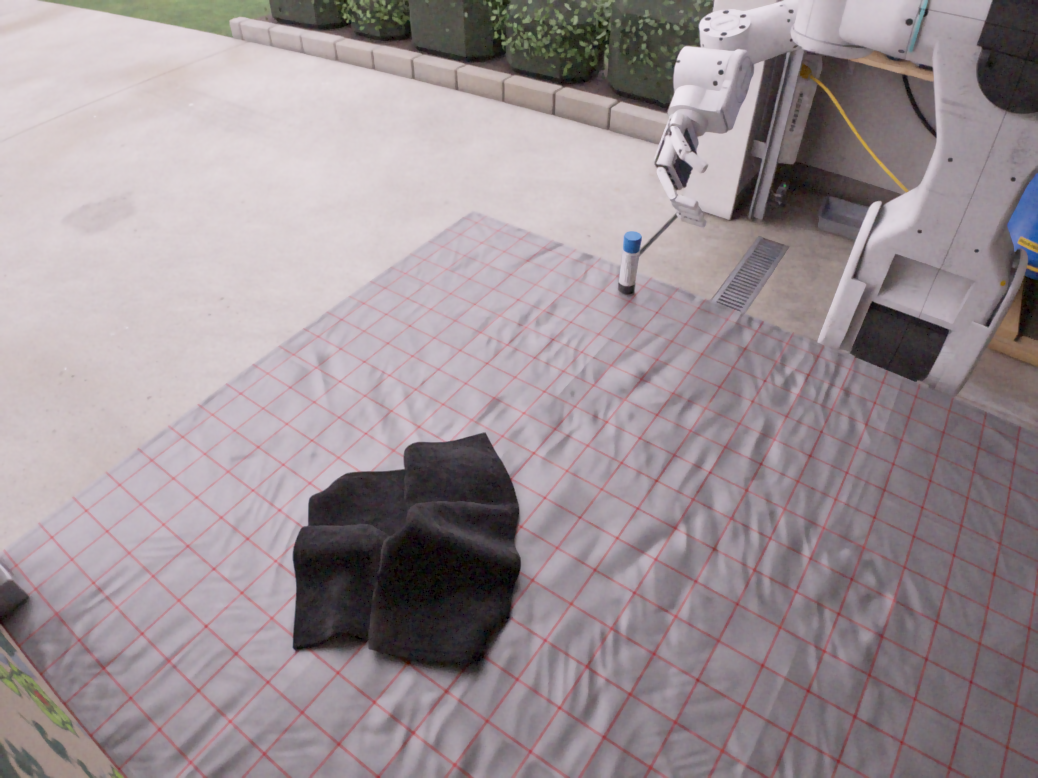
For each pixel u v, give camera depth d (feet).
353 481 2.394
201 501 2.370
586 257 3.478
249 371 2.861
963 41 2.121
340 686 1.902
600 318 3.118
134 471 2.463
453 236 3.621
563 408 2.708
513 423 2.649
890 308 3.087
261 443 2.570
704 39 3.174
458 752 1.773
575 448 2.558
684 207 3.013
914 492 2.394
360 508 2.335
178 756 1.740
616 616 2.066
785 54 7.195
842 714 1.828
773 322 6.884
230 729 1.801
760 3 6.579
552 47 10.536
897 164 8.087
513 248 3.536
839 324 3.170
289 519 2.320
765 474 2.464
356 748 1.776
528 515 2.339
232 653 1.965
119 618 2.033
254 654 1.965
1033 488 2.393
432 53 12.206
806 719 1.822
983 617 2.025
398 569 2.022
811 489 2.412
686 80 3.112
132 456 2.516
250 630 2.021
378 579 2.013
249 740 1.782
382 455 2.531
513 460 2.516
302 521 2.315
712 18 3.196
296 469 2.480
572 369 2.871
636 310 3.162
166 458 2.511
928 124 7.561
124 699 1.847
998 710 1.806
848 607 2.071
